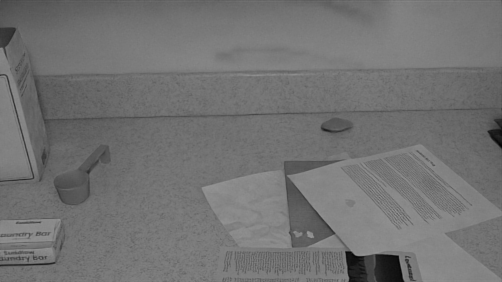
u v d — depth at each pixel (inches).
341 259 29.87
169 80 41.01
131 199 34.35
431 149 39.64
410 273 29.31
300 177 36.29
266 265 29.74
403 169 37.24
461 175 37.07
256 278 29.00
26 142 33.77
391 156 38.62
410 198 34.45
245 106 42.77
